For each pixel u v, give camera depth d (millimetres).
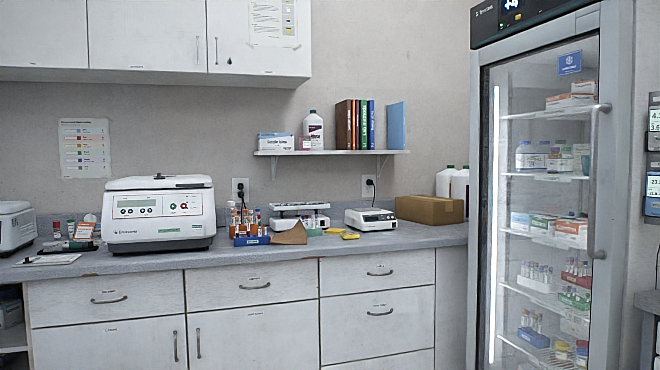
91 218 1842
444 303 1806
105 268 1369
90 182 1918
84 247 1562
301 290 1613
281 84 2033
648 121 1047
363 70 2269
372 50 2276
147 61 1659
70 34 1572
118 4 1613
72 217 1886
